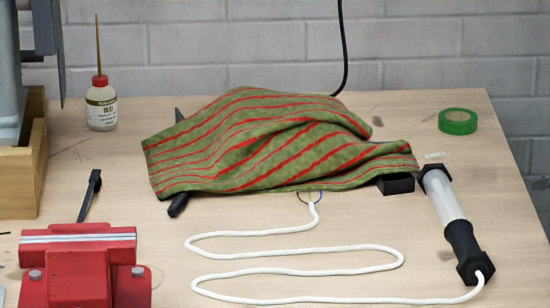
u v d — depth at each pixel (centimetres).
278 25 262.8
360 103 261.1
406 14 263.1
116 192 233.9
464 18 264.0
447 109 254.4
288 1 261.0
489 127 252.8
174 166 238.0
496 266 214.6
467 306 205.7
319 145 235.6
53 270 194.1
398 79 268.4
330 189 233.7
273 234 222.7
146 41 262.9
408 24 263.9
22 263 195.1
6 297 208.2
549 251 218.1
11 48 223.0
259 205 230.2
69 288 194.3
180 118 254.1
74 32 261.5
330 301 206.3
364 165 236.3
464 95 263.7
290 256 217.2
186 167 236.8
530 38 266.2
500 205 229.9
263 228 224.2
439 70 268.1
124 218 226.9
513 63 268.2
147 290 206.9
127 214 228.0
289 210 228.8
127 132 251.8
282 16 262.1
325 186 234.1
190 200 231.6
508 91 270.5
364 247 218.4
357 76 267.8
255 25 262.6
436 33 264.9
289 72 266.8
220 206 230.0
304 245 219.9
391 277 212.2
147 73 265.5
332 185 234.6
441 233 222.7
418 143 247.9
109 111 250.7
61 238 196.8
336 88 268.6
